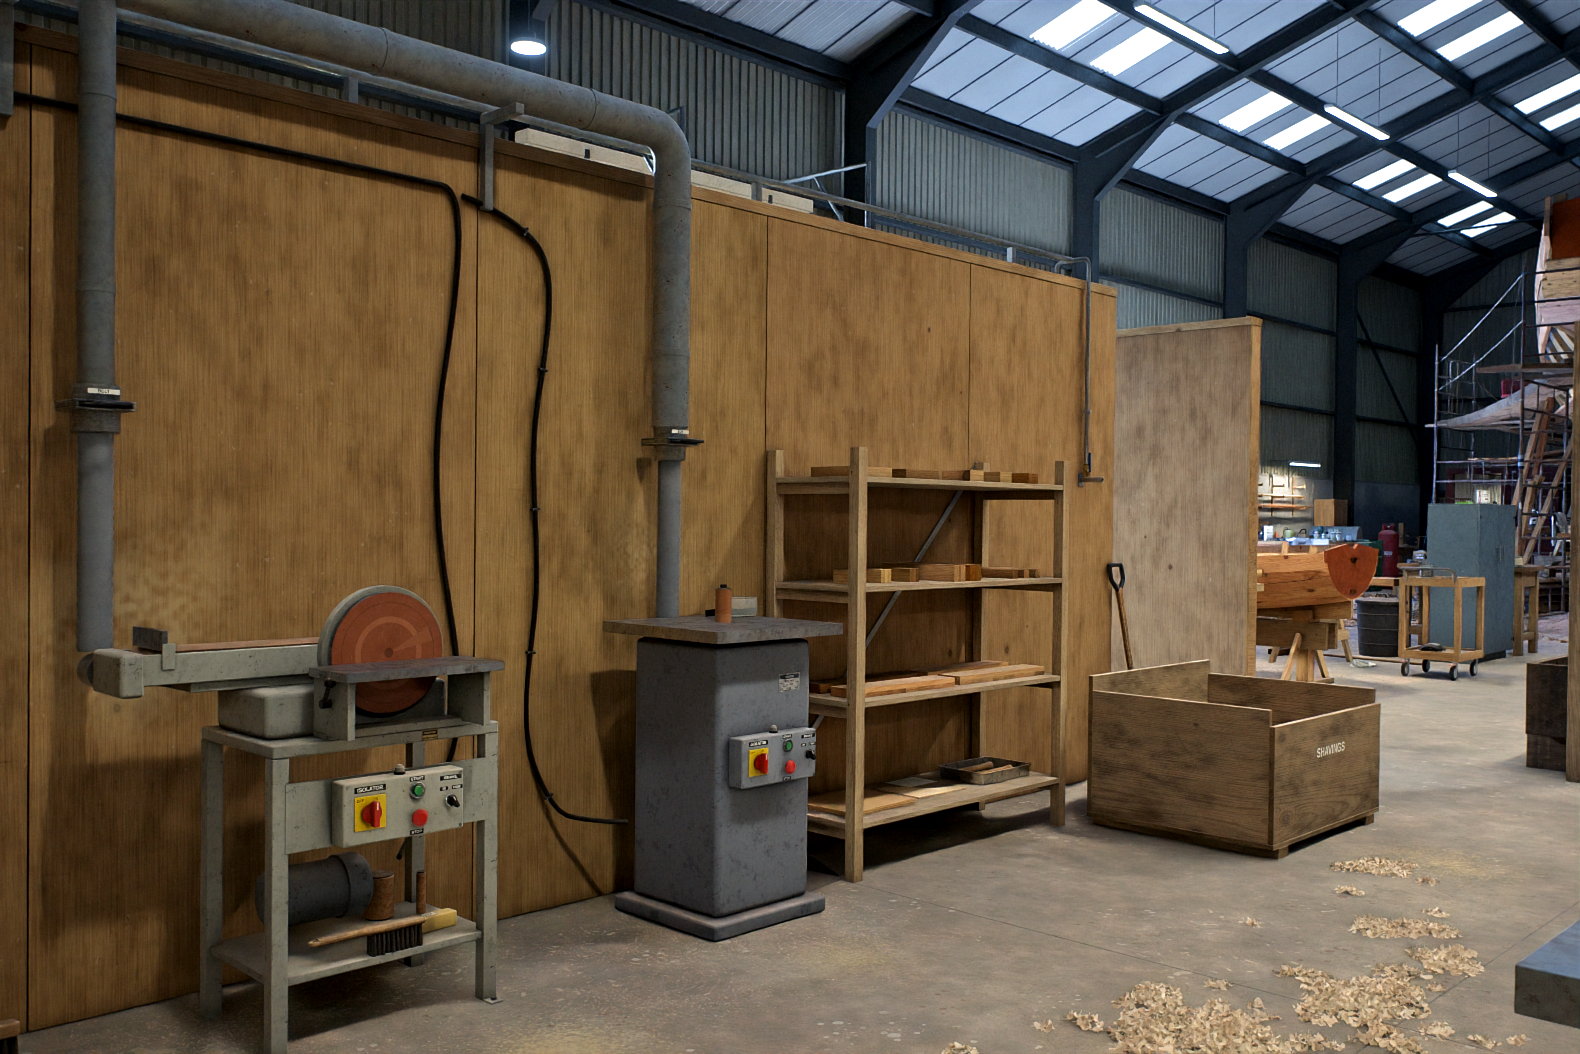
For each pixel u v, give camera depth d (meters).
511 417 4.185
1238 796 5.121
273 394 3.646
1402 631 11.196
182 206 3.467
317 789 3.162
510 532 4.189
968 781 5.431
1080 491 6.474
